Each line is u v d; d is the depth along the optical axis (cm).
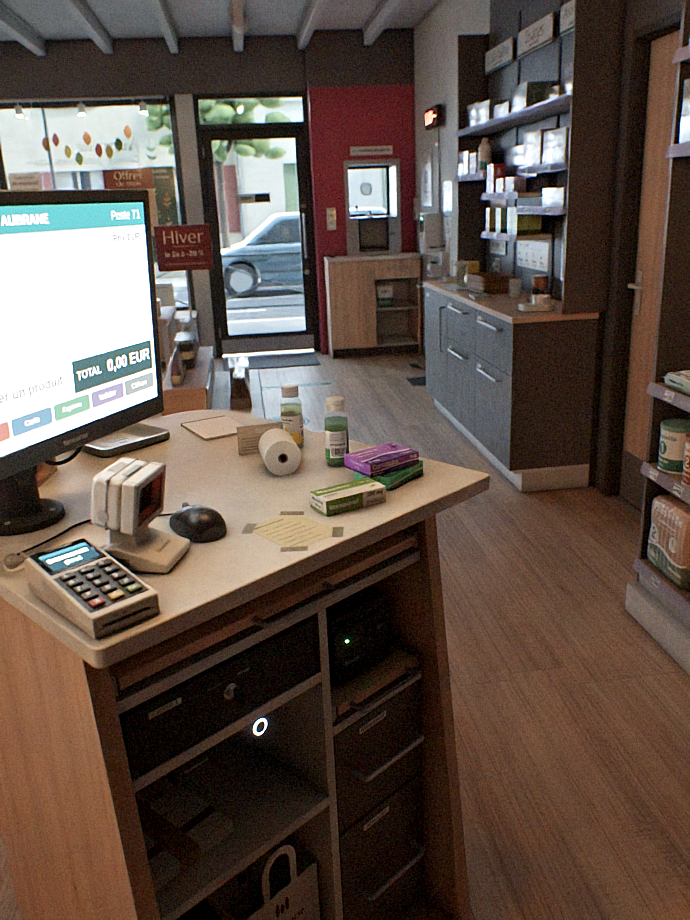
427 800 154.6
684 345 259.6
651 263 345.5
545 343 381.2
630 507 379.2
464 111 521.5
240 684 113.9
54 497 127.6
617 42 342.2
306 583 121.3
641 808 195.2
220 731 113.0
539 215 427.6
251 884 144.7
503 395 399.4
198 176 748.8
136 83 718.1
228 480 132.0
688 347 260.0
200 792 135.9
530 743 220.0
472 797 201.2
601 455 397.7
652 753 214.1
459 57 511.1
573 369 387.1
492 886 175.1
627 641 267.6
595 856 181.8
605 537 348.4
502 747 218.9
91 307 106.4
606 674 249.9
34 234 95.5
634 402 371.0
